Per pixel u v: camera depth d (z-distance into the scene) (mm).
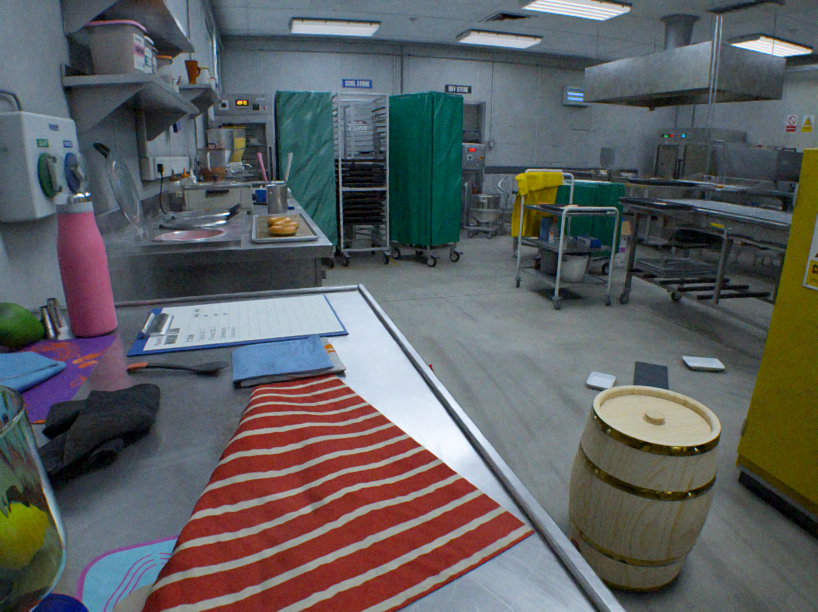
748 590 1279
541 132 8969
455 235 5435
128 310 869
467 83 8341
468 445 468
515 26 6631
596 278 4125
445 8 5911
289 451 438
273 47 7378
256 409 488
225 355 675
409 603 295
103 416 440
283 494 389
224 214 1987
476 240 6966
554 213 3793
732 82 4903
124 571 309
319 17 6304
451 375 2726
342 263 5480
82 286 705
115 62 1261
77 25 1228
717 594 1278
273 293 960
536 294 4301
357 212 5213
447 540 348
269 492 388
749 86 4978
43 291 1075
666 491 1172
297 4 5695
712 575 1347
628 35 6794
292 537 345
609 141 9393
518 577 315
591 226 4629
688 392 2498
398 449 460
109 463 428
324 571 315
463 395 2500
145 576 306
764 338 3252
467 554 334
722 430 2128
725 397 2433
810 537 1451
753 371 2731
